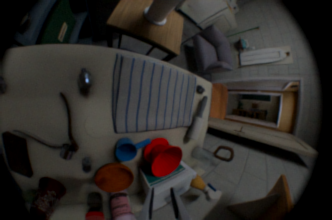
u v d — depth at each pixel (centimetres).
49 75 10.9
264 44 74.4
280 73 62.8
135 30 25.9
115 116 21.2
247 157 53.5
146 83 24.5
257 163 41.7
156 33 30.6
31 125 9.0
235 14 99.8
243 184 28.7
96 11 37.3
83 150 17.9
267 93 156.3
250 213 10.3
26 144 7.5
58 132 13.9
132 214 15.2
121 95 21.3
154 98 26.6
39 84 9.6
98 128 19.8
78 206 14.6
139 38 29.7
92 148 19.3
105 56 17.8
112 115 21.1
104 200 21.5
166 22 31.7
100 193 20.7
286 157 31.4
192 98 34.0
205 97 36.9
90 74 15.9
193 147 43.7
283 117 112.2
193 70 161.7
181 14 125.8
